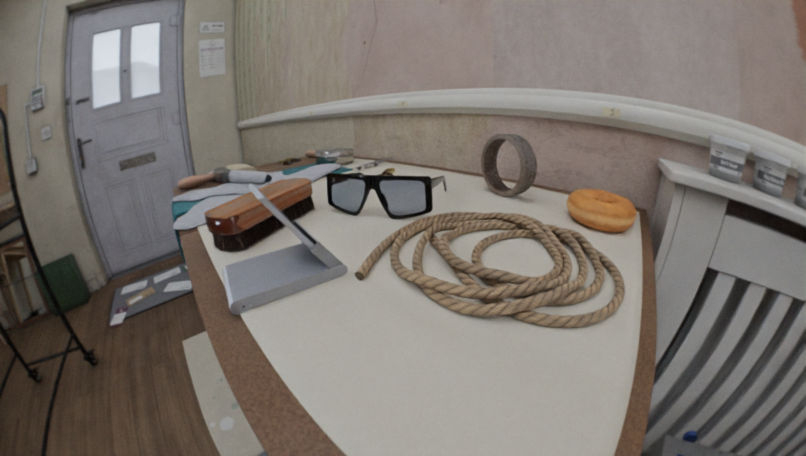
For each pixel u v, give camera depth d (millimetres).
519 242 284
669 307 276
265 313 185
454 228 309
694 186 219
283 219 192
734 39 169
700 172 251
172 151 1641
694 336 247
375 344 162
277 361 145
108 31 941
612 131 410
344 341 164
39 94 609
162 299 1247
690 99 281
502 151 589
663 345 286
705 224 222
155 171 1569
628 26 314
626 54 339
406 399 124
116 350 815
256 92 1496
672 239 263
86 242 1141
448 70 614
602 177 449
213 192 470
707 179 206
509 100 519
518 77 506
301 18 966
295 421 109
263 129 1535
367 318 185
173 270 1556
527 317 168
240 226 269
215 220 259
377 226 336
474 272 210
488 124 592
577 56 407
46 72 607
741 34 153
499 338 161
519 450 91
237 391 120
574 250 245
